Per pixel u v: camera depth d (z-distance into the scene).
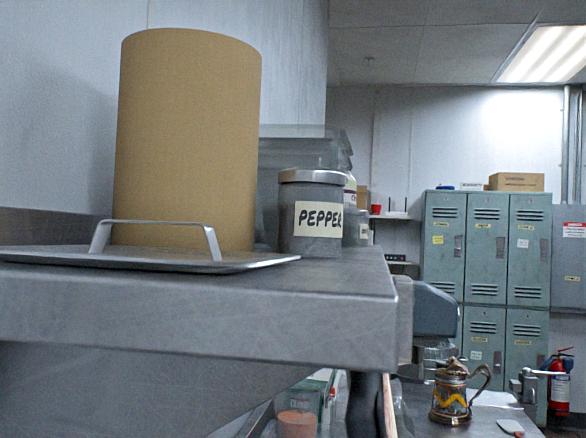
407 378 2.160
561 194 4.168
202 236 0.457
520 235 3.877
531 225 3.867
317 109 2.390
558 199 4.217
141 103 0.463
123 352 0.355
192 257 0.366
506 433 1.457
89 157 0.538
